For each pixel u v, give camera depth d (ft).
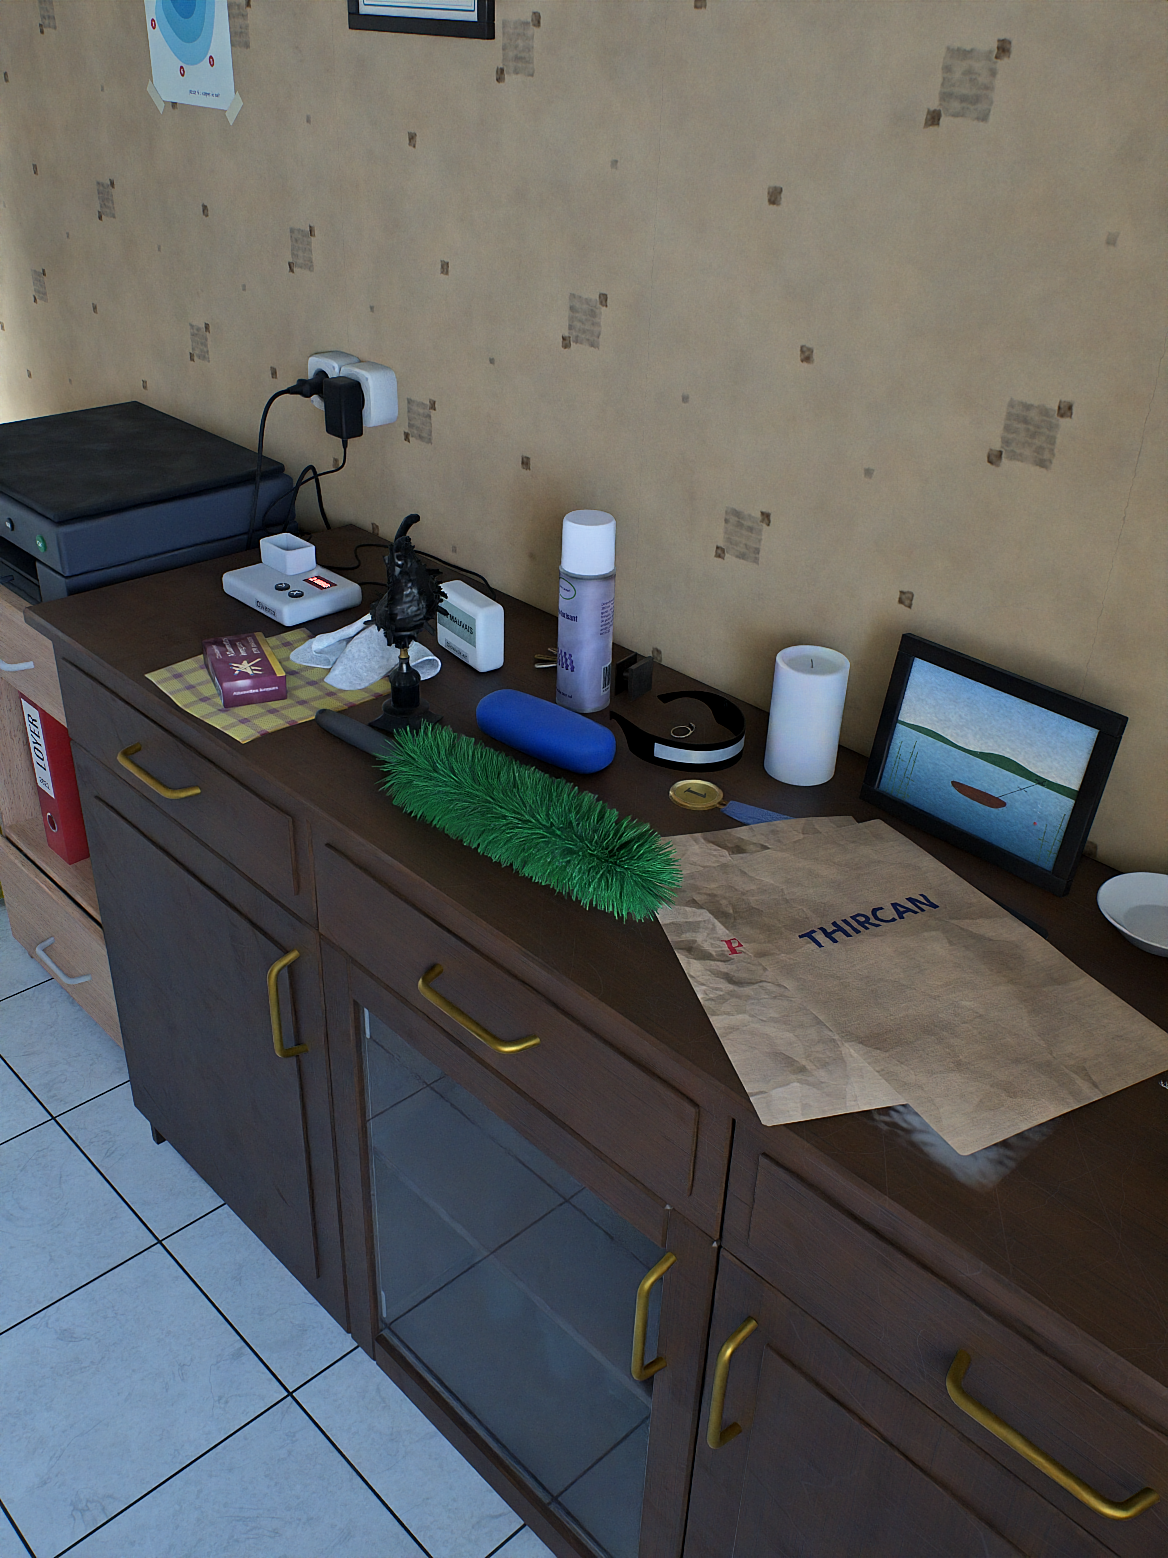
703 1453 3.793
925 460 3.980
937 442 3.932
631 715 4.649
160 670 4.821
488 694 4.517
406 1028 4.242
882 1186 2.846
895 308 3.887
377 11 4.987
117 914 5.784
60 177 7.183
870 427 4.079
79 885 7.023
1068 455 3.658
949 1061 3.172
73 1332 5.774
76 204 7.154
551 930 3.578
